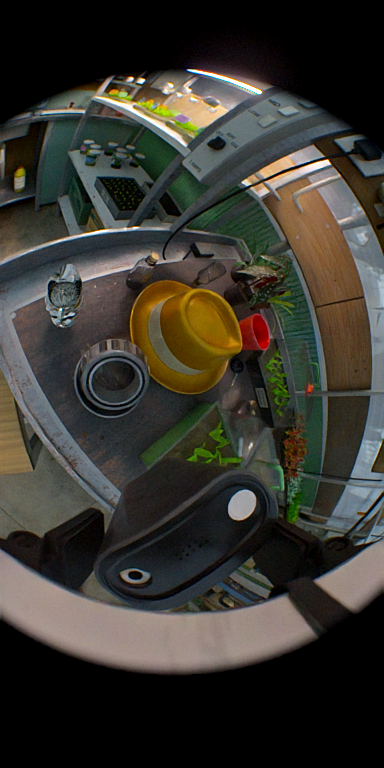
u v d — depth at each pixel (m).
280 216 0.394
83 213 0.640
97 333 0.286
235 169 0.149
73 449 0.252
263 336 0.482
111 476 0.279
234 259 0.579
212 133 0.092
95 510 0.058
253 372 0.533
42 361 0.227
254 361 0.510
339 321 0.449
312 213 0.297
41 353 0.226
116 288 0.307
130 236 0.298
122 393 0.281
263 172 0.292
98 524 0.052
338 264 0.344
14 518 0.509
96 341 0.284
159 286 0.352
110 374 0.297
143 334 0.335
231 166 0.152
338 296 0.408
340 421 0.592
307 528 1.037
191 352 0.295
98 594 0.599
